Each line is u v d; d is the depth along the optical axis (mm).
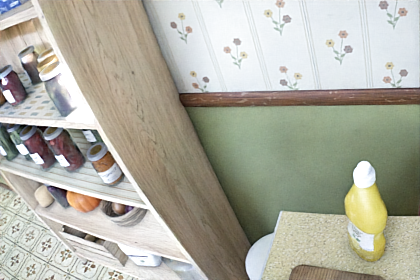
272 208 1299
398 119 898
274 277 586
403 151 959
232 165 1199
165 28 921
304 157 1079
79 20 679
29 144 1077
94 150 965
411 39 754
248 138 1094
